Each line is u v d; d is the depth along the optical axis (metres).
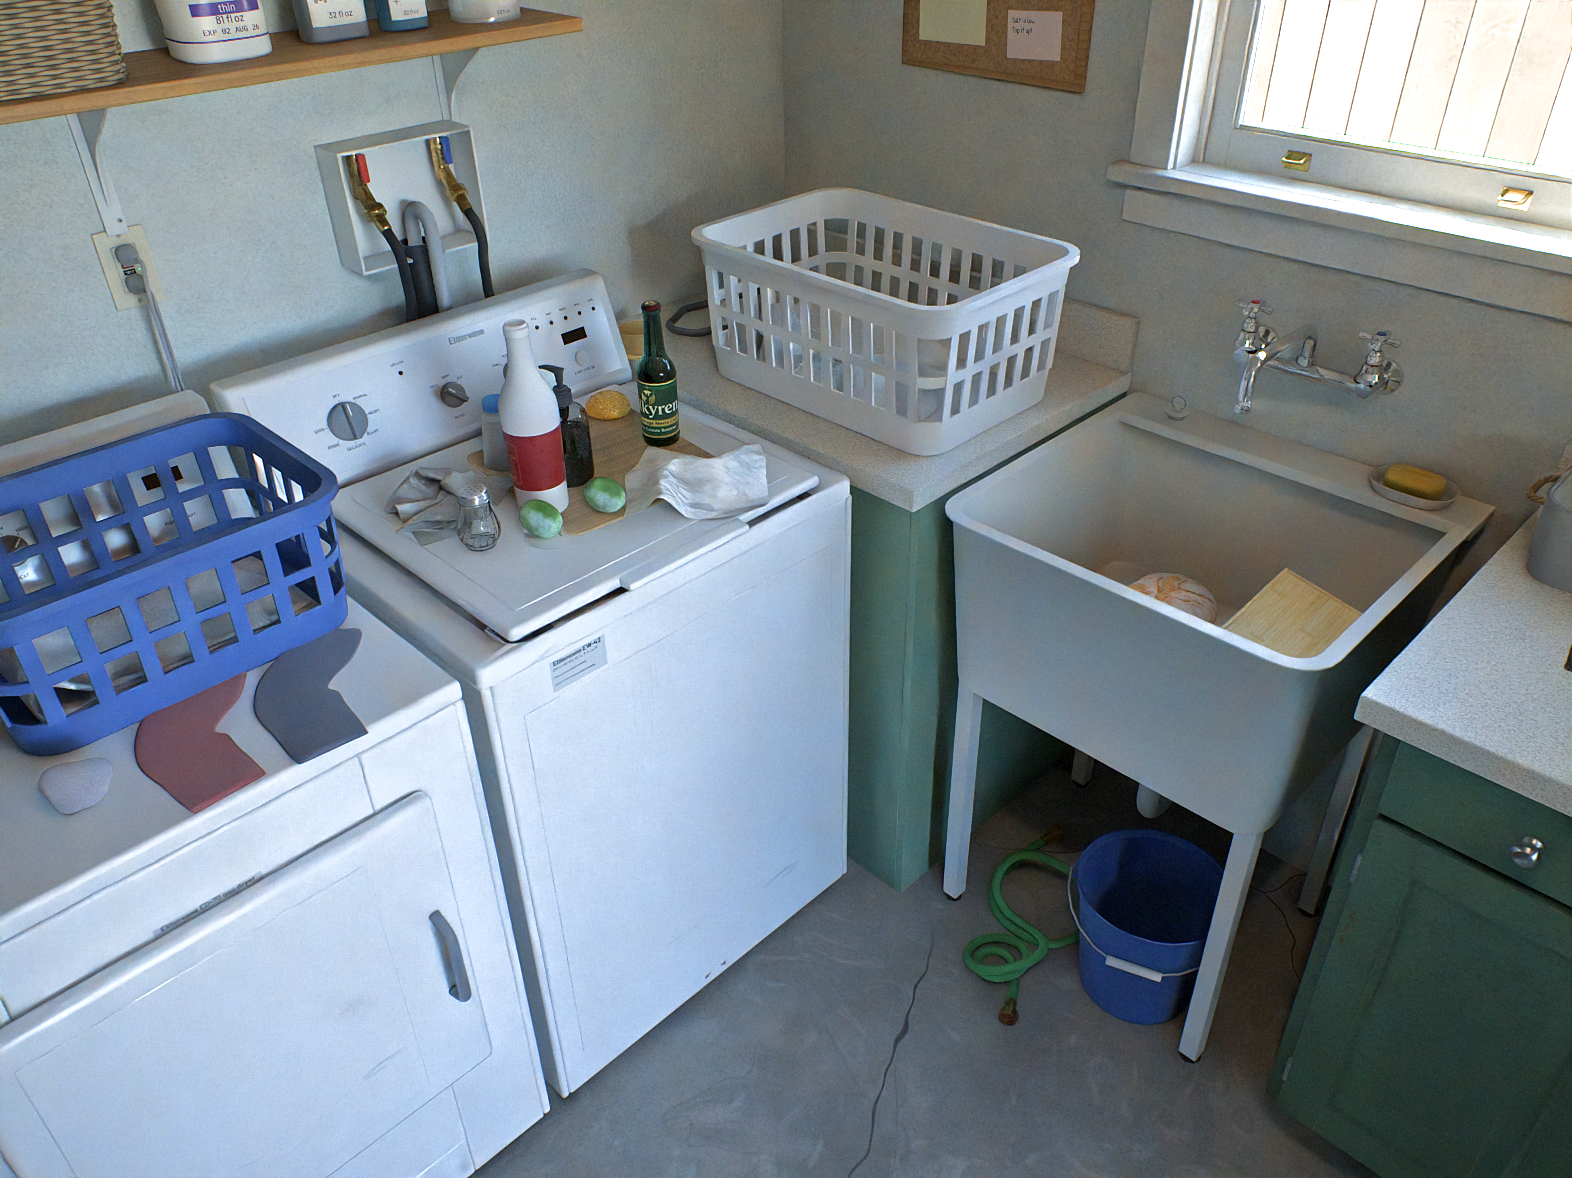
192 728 1.405
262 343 1.960
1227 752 1.686
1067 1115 1.984
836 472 1.908
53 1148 1.285
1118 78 2.012
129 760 1.368
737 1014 2.153
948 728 2.252
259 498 1.688
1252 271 1.983
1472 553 1.918
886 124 2.390
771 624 1.888
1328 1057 1.756
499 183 2.154
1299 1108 1.840
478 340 1.999
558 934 1.807
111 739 1.399
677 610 1.716
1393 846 1.531
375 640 1.552
